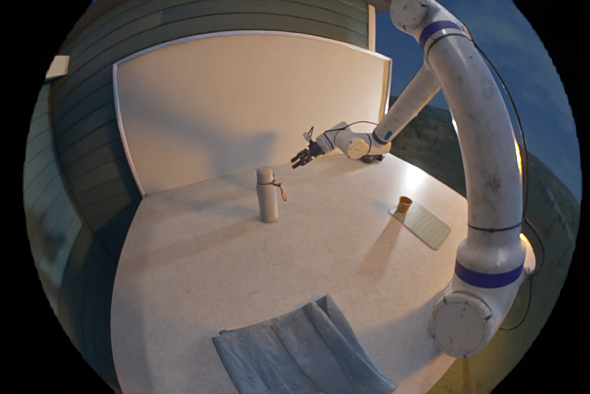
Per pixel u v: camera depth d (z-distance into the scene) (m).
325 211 0.741
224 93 0.759
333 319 0.352
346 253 0.552
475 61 0.119
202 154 0.864
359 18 0.877
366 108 1.203
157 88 0.565
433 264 0.469
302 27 0.805
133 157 0.648
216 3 0.504
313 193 0.856
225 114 0.820
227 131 0.871
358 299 0.405
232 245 0.565
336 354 0.266
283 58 0.787
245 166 1.026
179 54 0.533
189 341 0.253
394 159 1.285
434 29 0.151
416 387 0.131
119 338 0.137
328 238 0.611
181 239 0.557
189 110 0.715
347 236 0.618
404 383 0.157
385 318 0.343
